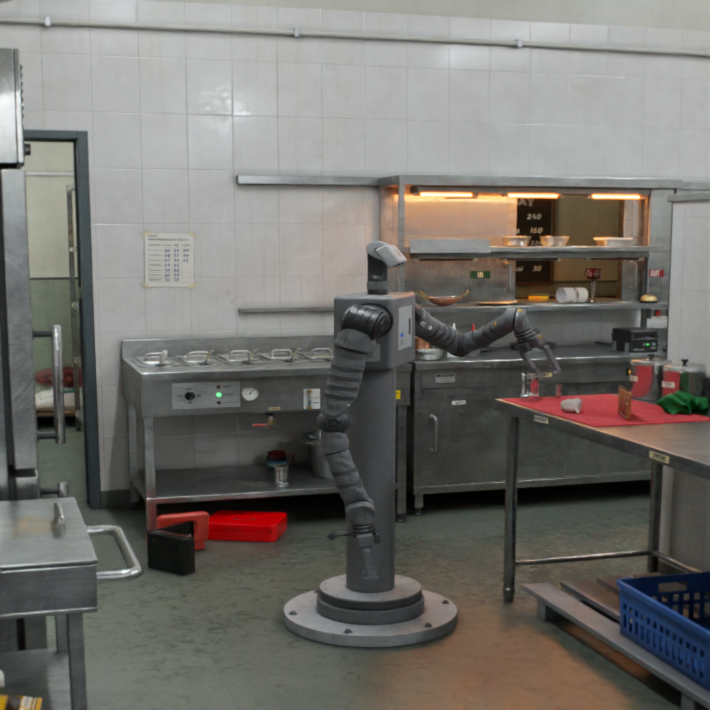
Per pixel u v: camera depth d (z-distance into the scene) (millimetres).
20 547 2007
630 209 5868
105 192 5199
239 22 5242
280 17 5287
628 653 3271
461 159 5624
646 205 5846
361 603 3641
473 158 5640
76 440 7238
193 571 4347
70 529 2133
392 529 3728
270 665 3399
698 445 3025
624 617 3393
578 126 5762
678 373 3695
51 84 5066
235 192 5355
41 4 5004
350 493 3451
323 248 5507
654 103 5855
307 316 5537
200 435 5486
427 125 5552
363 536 3452
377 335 3396
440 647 3546
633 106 5826
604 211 7462
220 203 5344
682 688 3015
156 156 5234
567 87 5715
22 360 2416
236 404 4841
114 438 5378
